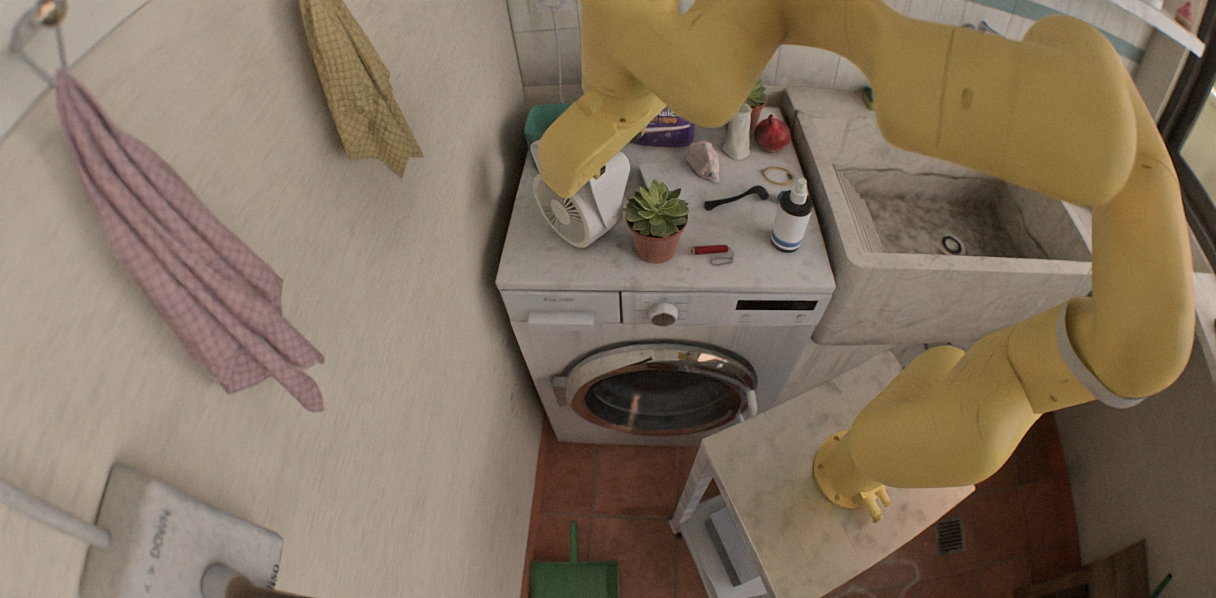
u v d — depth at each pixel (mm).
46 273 165
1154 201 157
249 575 253
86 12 153
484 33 895
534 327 924
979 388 299
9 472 124
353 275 507
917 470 352
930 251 1062
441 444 741
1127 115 133
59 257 174
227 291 254
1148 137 169
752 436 711
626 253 881
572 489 1450
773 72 1088
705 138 1060
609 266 867
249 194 342
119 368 218
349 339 499
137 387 231
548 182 502
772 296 825
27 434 142
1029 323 299
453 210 793
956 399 308
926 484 352
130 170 191
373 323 550
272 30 341
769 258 841
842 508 620
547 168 478
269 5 330
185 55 253
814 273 811
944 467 318
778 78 1099
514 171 1161
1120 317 168
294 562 370
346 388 490
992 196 1098
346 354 492
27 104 130
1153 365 150
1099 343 198
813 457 676
